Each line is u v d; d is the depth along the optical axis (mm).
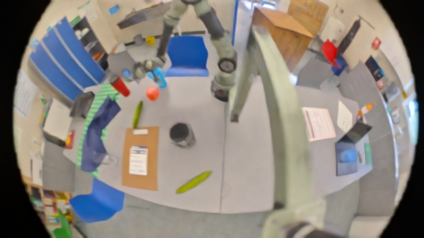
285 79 112
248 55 209
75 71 987
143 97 667
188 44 925
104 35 1634
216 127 582
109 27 1656
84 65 1159
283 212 60
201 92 671
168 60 1887
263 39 148
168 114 614
